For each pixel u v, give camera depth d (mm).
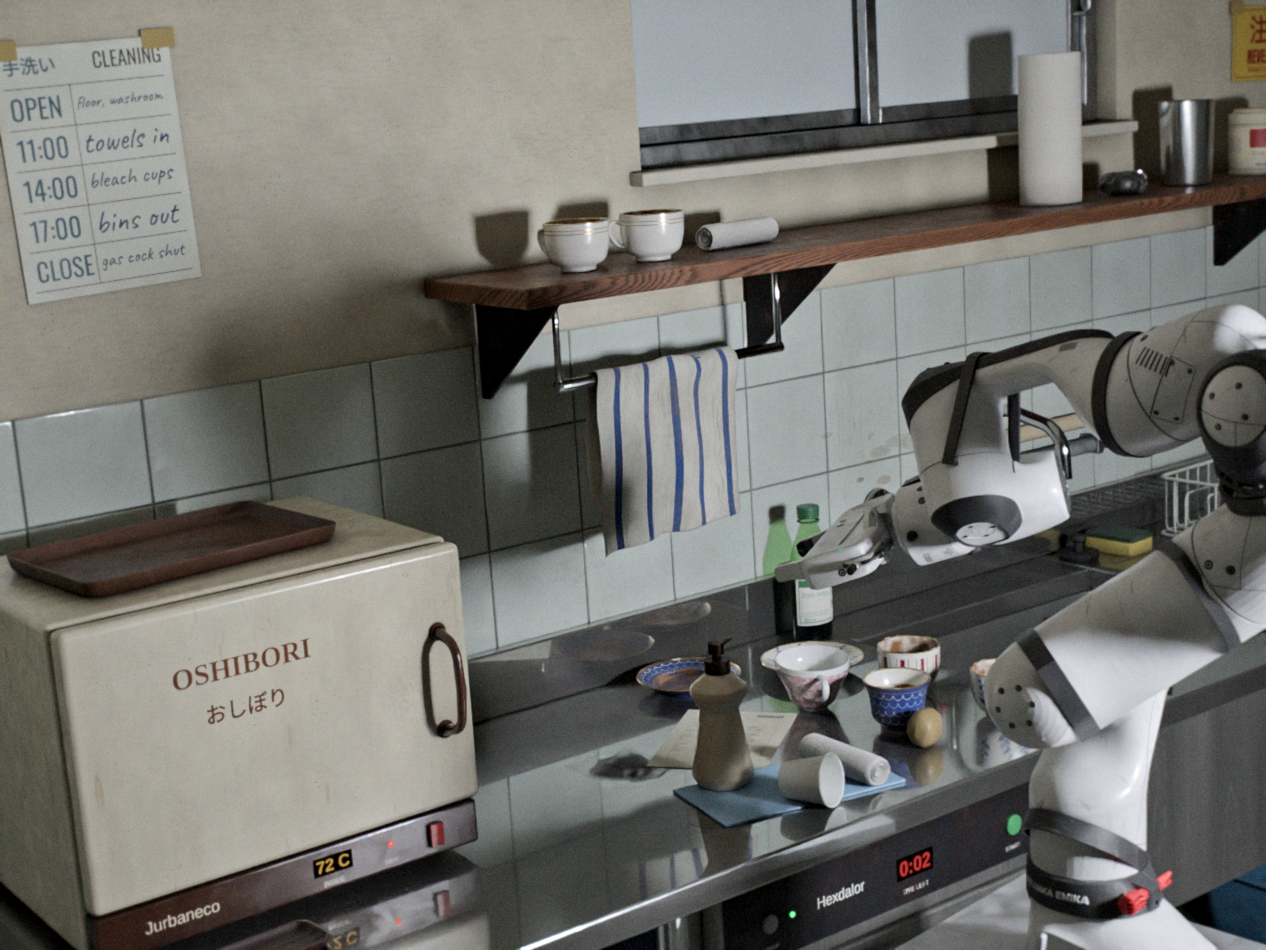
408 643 2024
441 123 2429
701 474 2582
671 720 2514
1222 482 1640
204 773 1902
